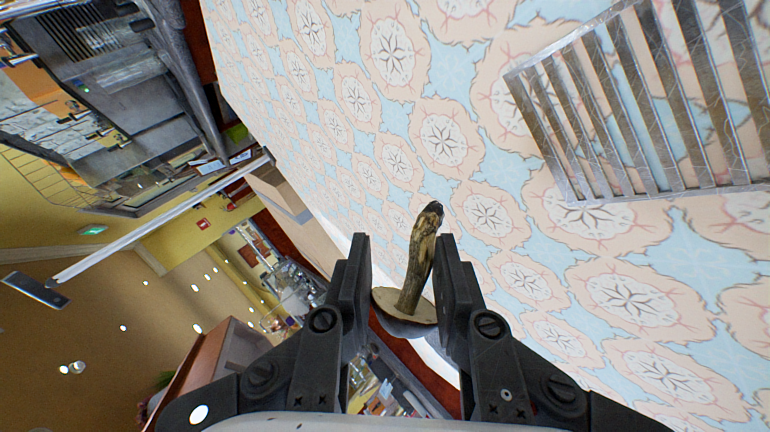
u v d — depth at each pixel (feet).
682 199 0.510
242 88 2.165
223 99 4.170
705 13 0.367
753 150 0.409
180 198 14.414
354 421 0.187
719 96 0.395
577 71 0.501
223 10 1.518
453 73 0.702
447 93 0.753
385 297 0.420
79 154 4.231
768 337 0.544
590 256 0.735
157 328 12.703
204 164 7.641
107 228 11.676
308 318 0.279
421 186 1.133
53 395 6.678
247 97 2.216
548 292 0.951
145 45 3.398
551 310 1.000
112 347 9.455
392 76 0.869
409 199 1.274
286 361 0.260
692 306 0.617
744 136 0.408
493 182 0.828
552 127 0.593
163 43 2.701
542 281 0.939
